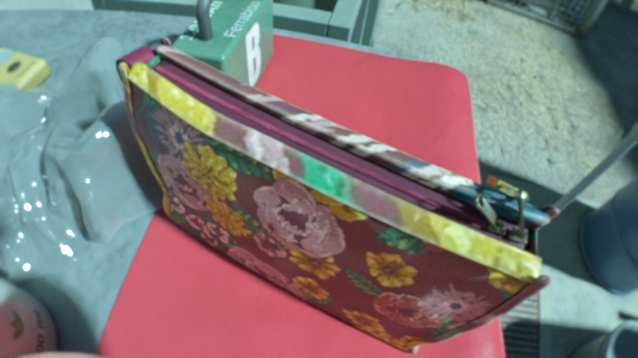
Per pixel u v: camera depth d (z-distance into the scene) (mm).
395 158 141
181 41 240
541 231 1270
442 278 140
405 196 138
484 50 1855
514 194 121
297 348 210
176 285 223
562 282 1162
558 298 1128
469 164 298
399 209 133
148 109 161
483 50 1854
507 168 1418
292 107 155
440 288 146
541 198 1353
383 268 154
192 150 162
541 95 1710
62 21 373
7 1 461
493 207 130
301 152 147
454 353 213
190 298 220
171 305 216
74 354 80
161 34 361
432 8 2041
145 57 158
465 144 307
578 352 964
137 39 355
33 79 294
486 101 1621
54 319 200
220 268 233
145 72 149
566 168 1456
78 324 201
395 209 133
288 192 150
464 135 312
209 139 151
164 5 455
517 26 2074
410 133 308
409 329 187
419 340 191
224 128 148
